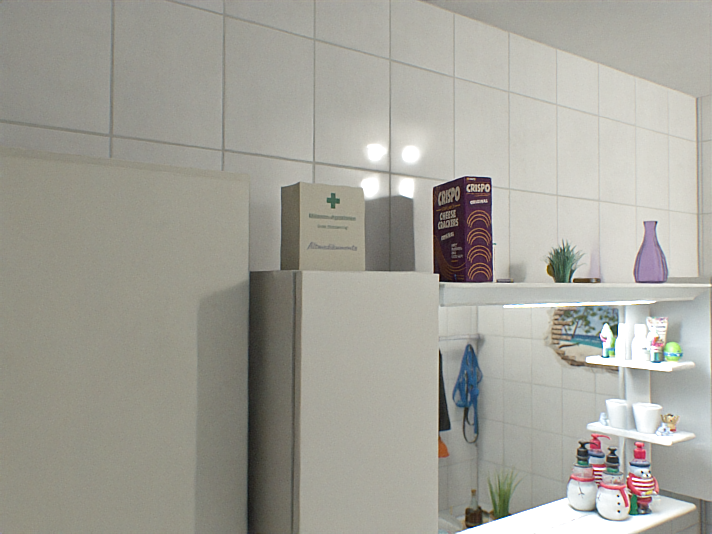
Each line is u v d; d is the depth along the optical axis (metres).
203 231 1.072
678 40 1.809
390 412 1.179
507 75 1.741
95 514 0.962
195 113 1.210
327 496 1.094
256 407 1.167
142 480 1.004
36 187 0.923
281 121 1.321
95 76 1.104
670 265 2.233
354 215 1.185
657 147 2.196
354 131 1.431
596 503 1.794
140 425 1.004
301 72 1.351
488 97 1.695
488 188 1.356
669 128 2.245
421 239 1.544
